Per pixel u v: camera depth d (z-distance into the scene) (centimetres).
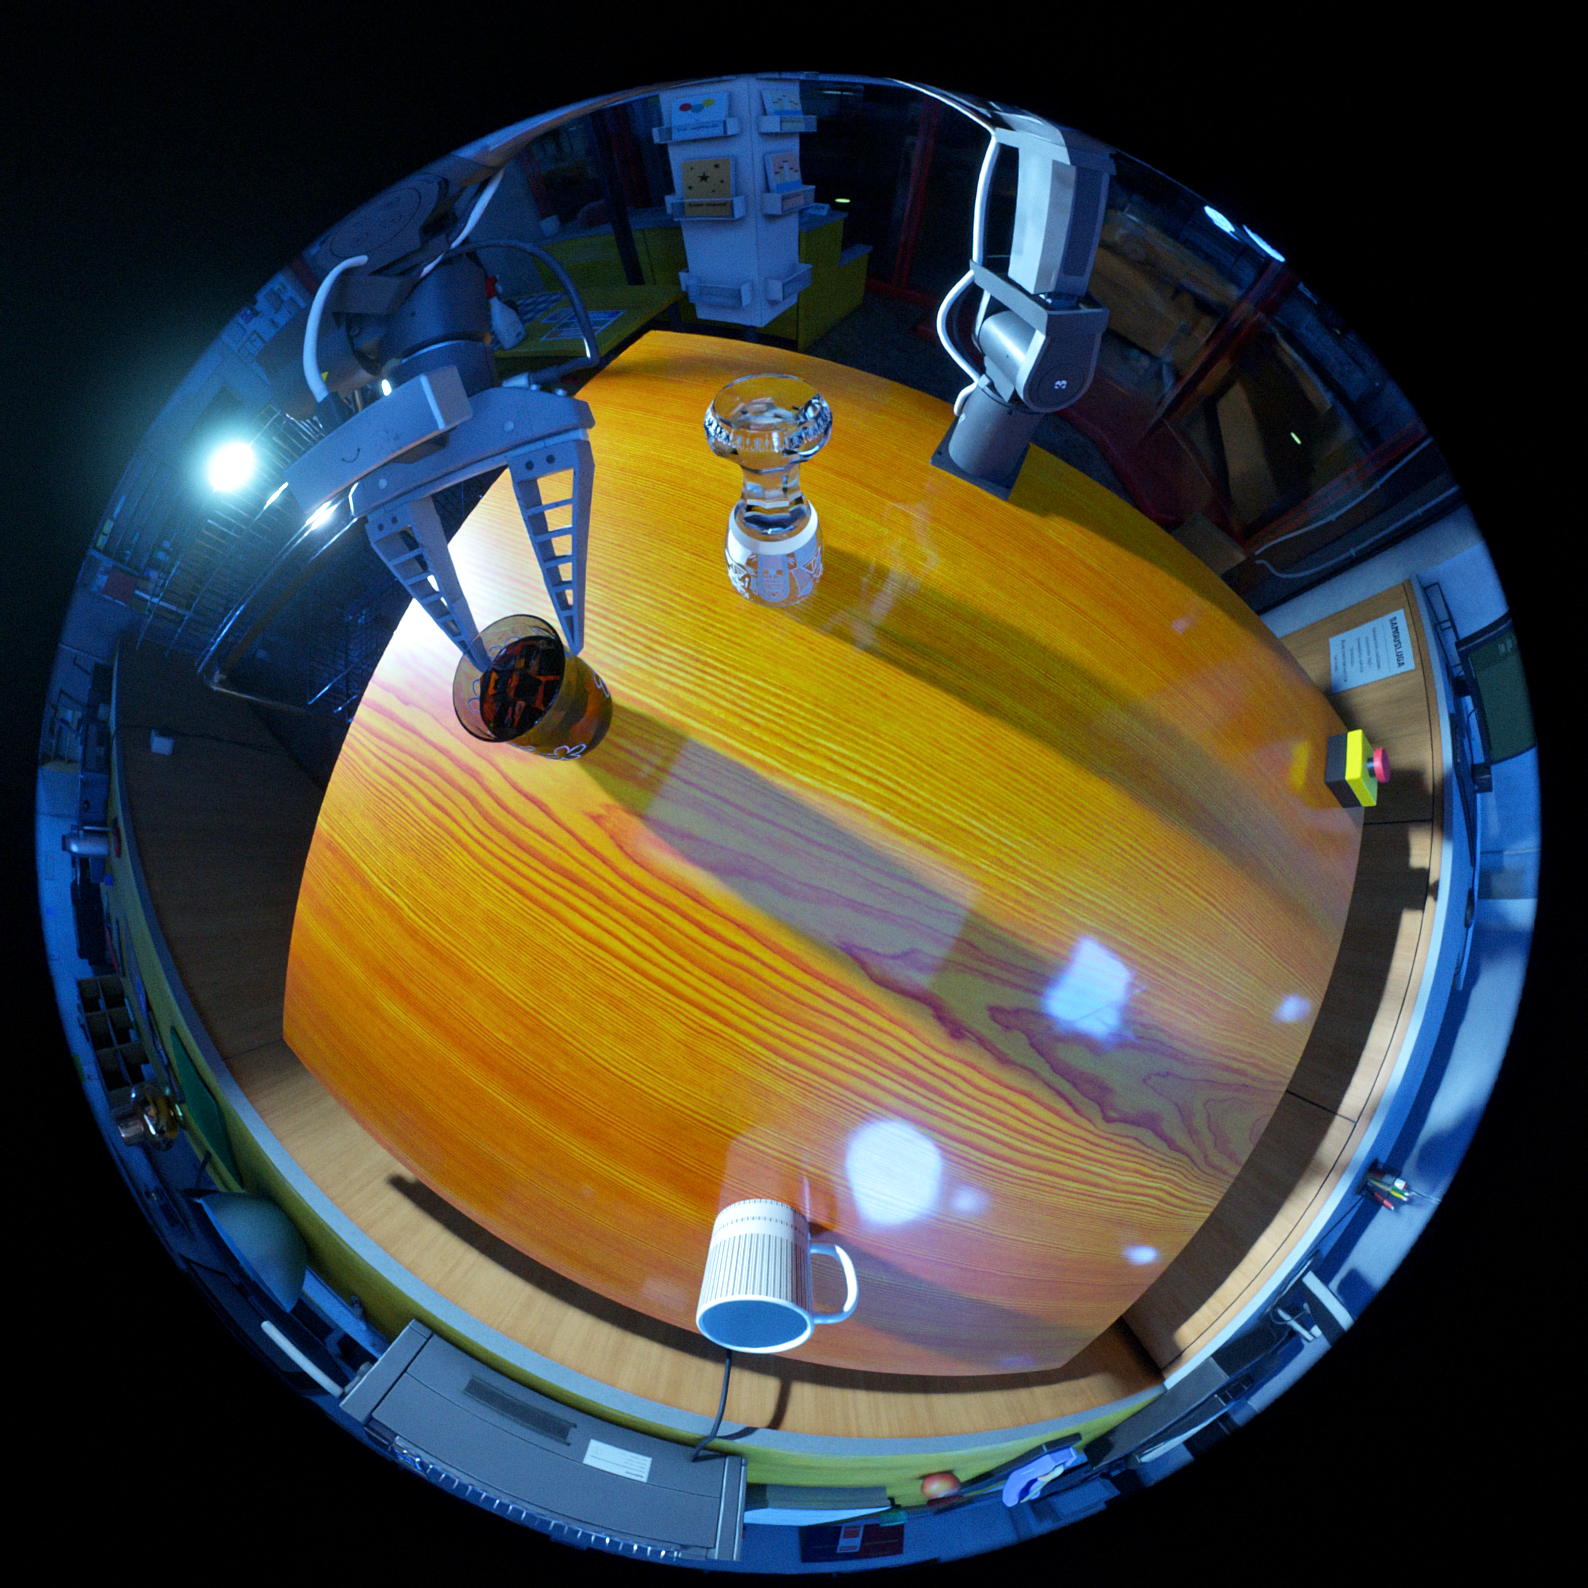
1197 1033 28.0
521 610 30.1
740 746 29.4
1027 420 22.7
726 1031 28.5
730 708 29.5
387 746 29.7
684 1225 27.7
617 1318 31.5
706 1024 28.5
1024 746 29.3
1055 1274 26.8
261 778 81.5
